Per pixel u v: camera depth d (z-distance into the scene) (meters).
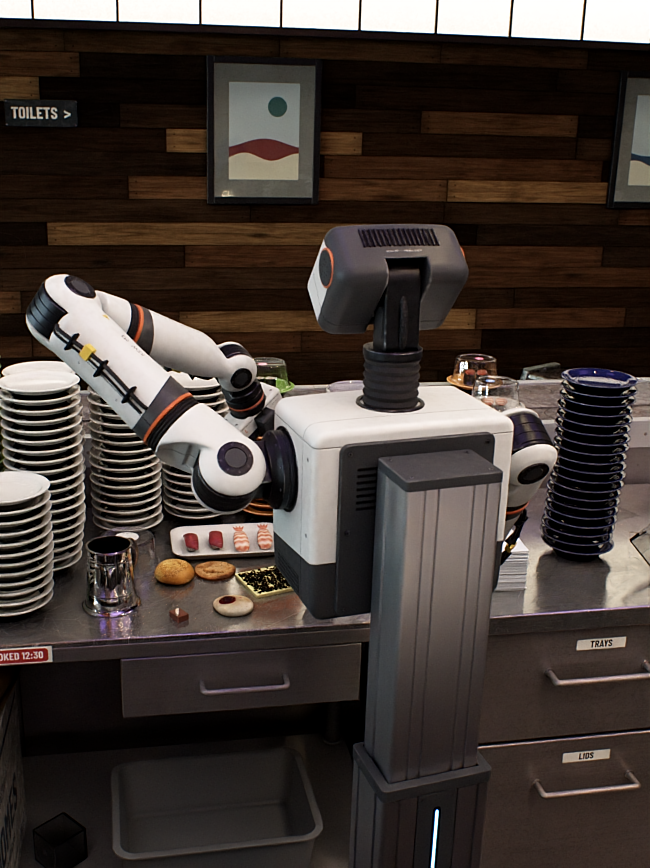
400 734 1.310
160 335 1.496
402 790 1.319
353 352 4.819
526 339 4.956
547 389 2.753
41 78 4.200
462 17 4.370
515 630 1.860
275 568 1.993
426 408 1.370
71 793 2.302
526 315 4.913
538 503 2.383
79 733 2.488
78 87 4.237
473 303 4.848
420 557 1.240
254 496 1.377
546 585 1.970
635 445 2.499
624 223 4.857
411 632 1.266
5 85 4.179
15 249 4.393
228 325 4.670
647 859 2.115
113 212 4.418
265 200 4.492
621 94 4.627
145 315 1.484
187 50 4.264
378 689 1.345
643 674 1.908
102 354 1.352
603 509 2.016
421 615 1.263
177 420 1.328
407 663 1.279
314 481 1.283
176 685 1.783
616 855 2.096
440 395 1.436
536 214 4.767
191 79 4.307
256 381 1.649
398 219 4.653
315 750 2.484
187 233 4.503
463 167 4.629
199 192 4.461
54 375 1.934
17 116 4.222
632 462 2.526
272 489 1.349
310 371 4.810
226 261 4.577
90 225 4.418
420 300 1.342
